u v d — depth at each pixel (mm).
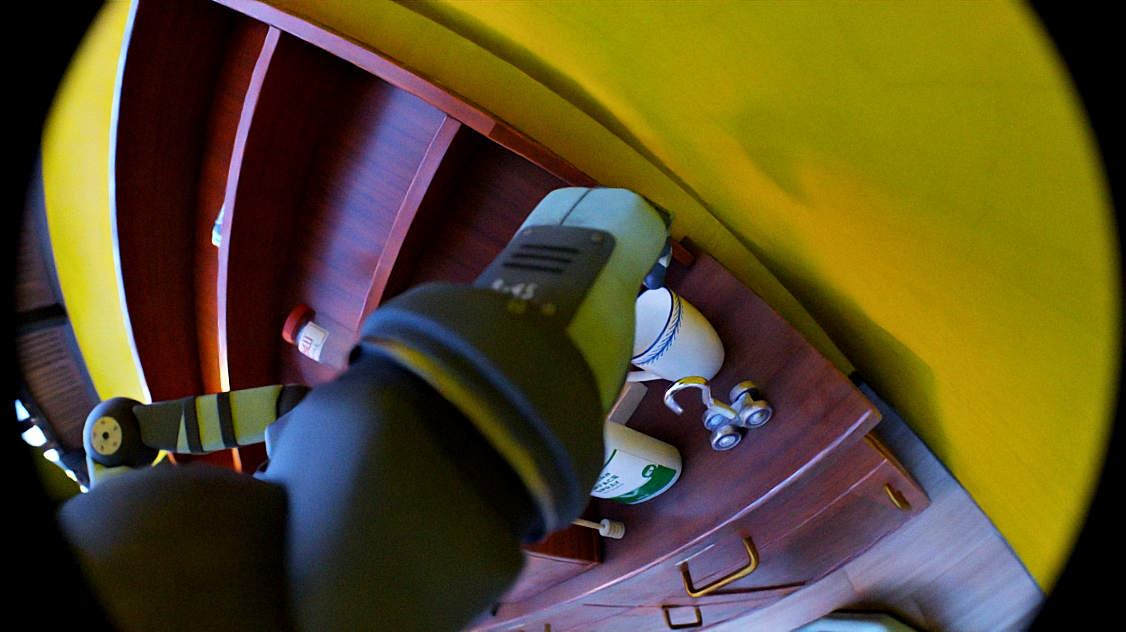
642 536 319
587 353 77
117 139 204
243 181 297
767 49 78
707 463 303
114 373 669
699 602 472
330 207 482
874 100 61
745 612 678
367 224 505
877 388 659
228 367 428
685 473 320
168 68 229
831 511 311
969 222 60
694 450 327
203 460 690
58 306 480
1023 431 89
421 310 54
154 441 185
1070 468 52
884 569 521
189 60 256
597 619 467
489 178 487
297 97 309
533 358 53
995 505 233
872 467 266
